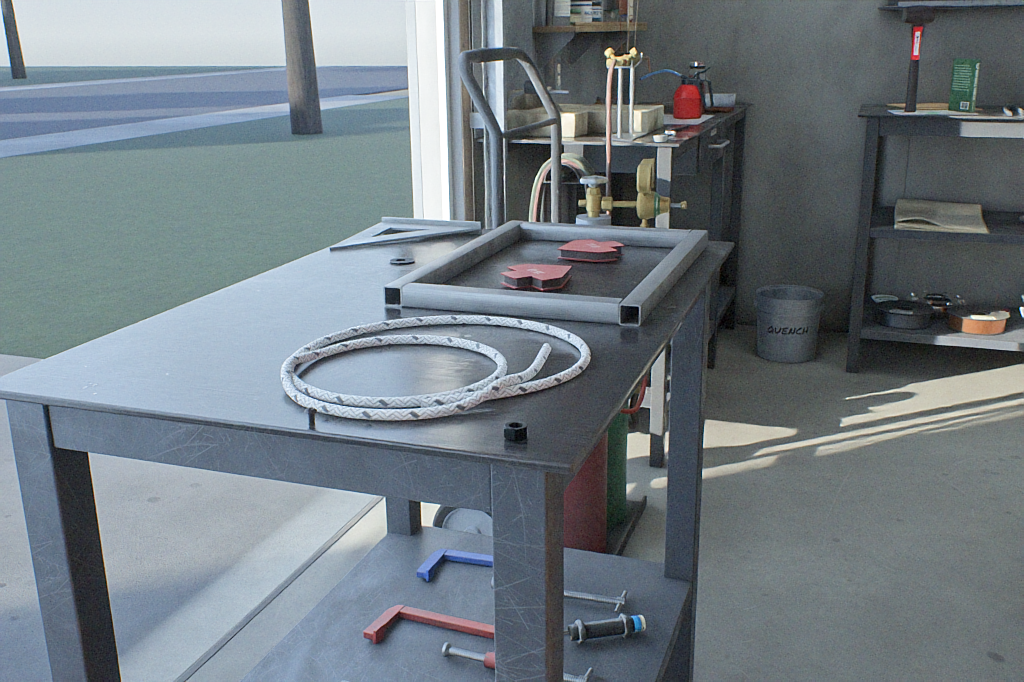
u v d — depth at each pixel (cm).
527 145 302.6
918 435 307.0
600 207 233.8
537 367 99.2
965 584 225.1
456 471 86.4
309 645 153.6
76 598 106.2
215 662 200.7
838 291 406.7
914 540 244.6
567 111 282.2
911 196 387.8
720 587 225.2
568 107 296.6
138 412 91.9
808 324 370.3
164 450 96.6
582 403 91.7
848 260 402.1
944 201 384.4
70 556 104.8
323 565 236.7
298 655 151.2
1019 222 354.3
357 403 91.1
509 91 292.6
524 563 86.2
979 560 235.1
